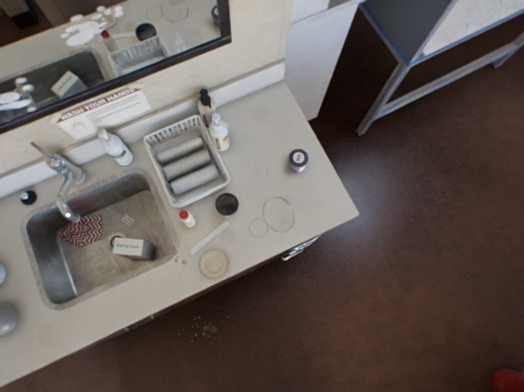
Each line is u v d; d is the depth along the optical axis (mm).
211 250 1066
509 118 2138
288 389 1765
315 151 1160
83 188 1126
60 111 909
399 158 2073
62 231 1211
